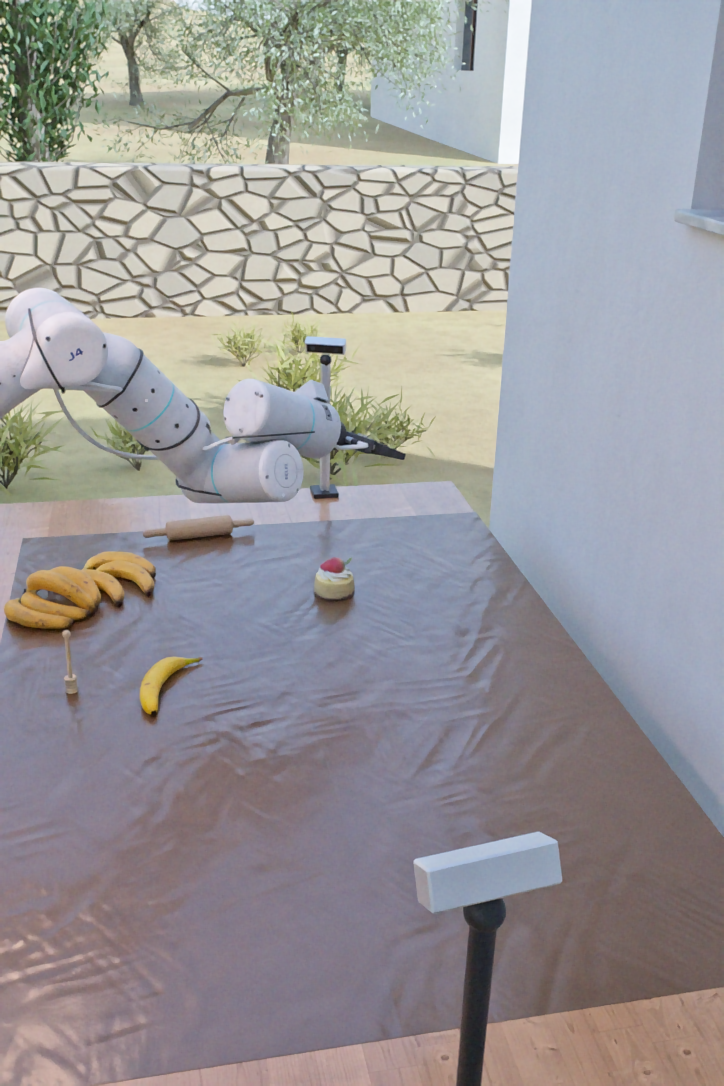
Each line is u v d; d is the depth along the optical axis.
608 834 1.432
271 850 1.386
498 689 1.757
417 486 2.588
